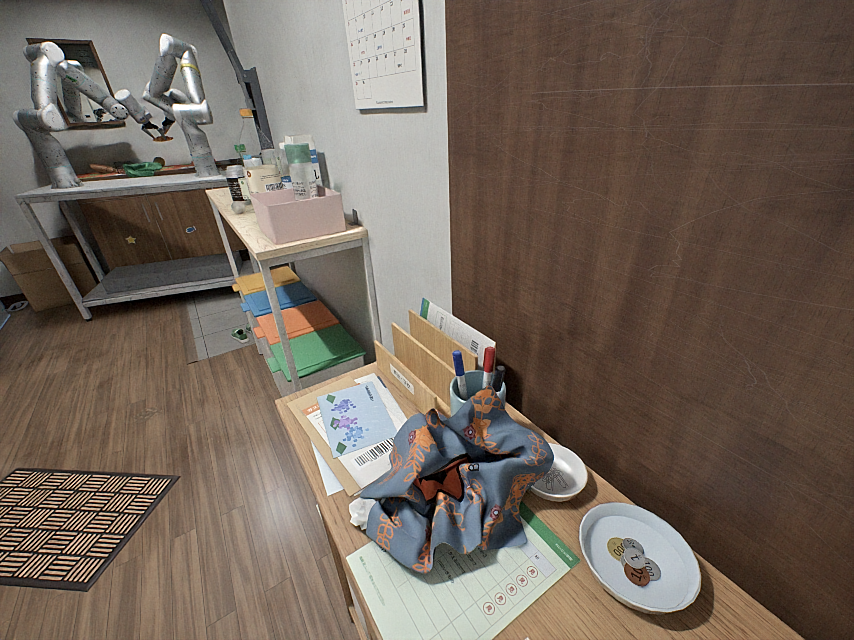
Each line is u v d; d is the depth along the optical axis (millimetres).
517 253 556
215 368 2140
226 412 1819
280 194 1151
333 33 923
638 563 410
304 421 632
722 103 311
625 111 374
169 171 2961
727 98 308
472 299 687
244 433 1693
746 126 303
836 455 319
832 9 253
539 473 463
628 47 356
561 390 564
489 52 491
